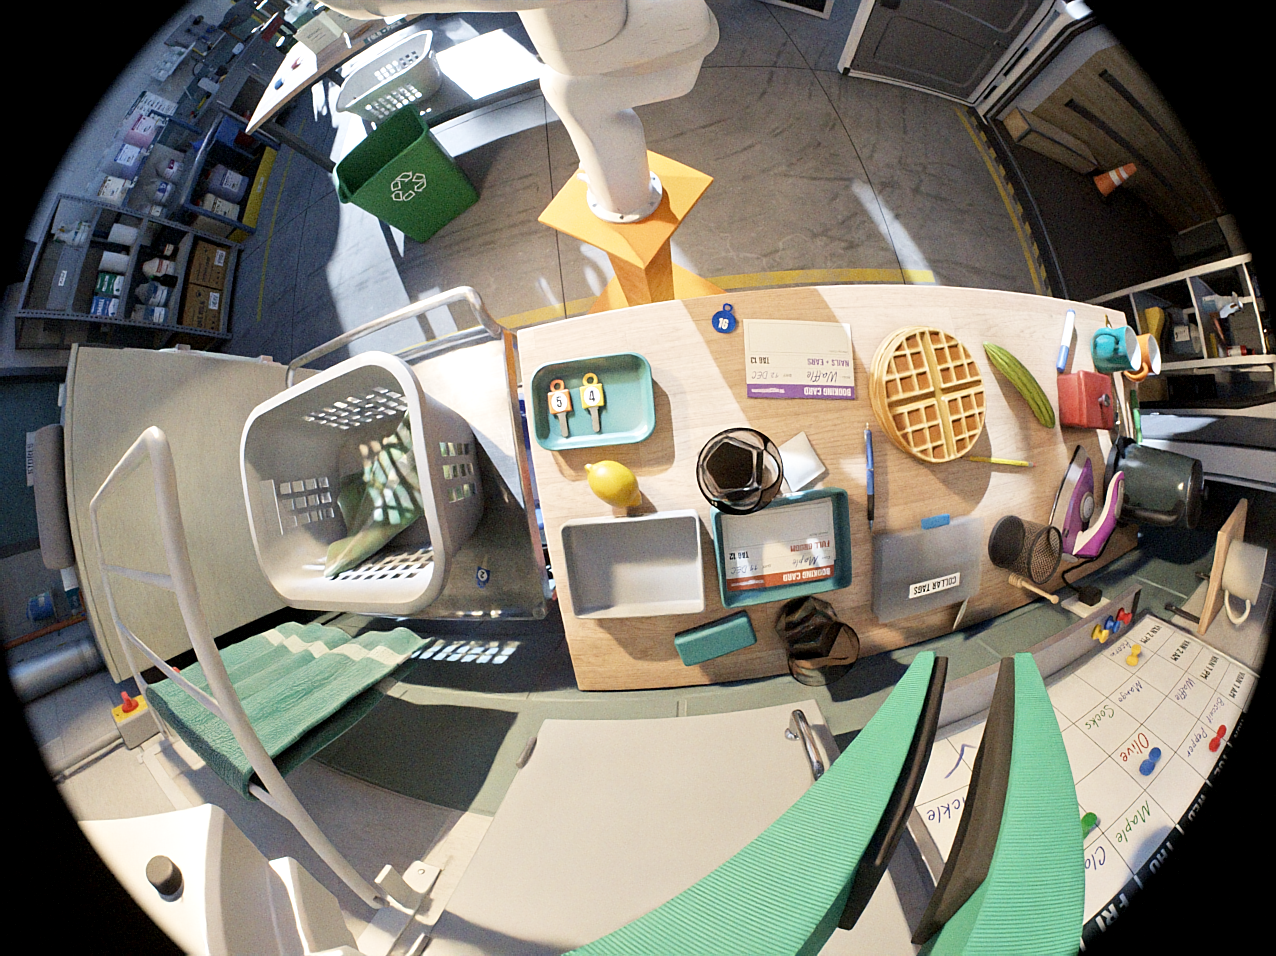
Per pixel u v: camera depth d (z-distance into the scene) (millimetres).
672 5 159
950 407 394
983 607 441
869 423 445
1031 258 1048
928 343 390
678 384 471
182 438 497
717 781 249
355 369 456
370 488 681
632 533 489
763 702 443
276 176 1481
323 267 1470
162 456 112
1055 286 1039
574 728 344
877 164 1126
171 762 182
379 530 646
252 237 1540
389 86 848
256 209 1485
